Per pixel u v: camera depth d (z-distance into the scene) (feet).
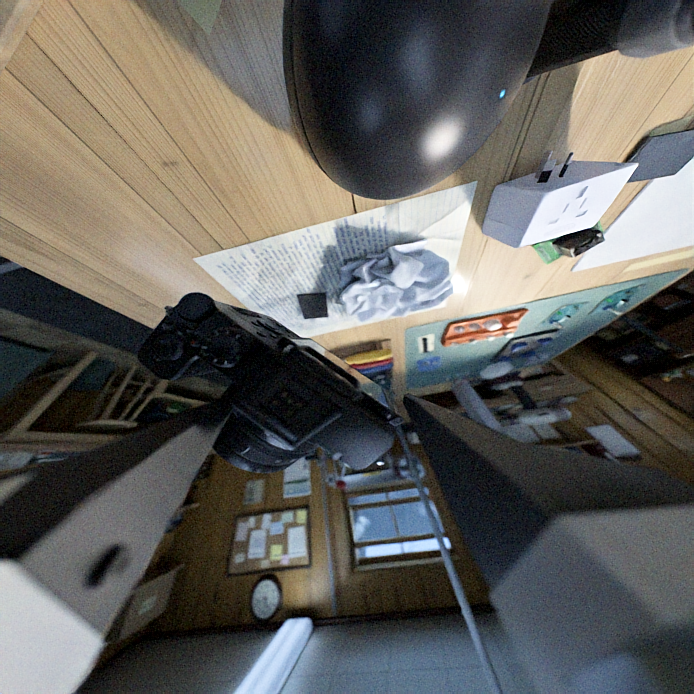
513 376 2.536
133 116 0.420
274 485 6.984
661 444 5.615
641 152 0.592
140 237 0.620
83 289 0.745
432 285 0.871
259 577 5.524
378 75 0.240
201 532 6.505
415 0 0.200
